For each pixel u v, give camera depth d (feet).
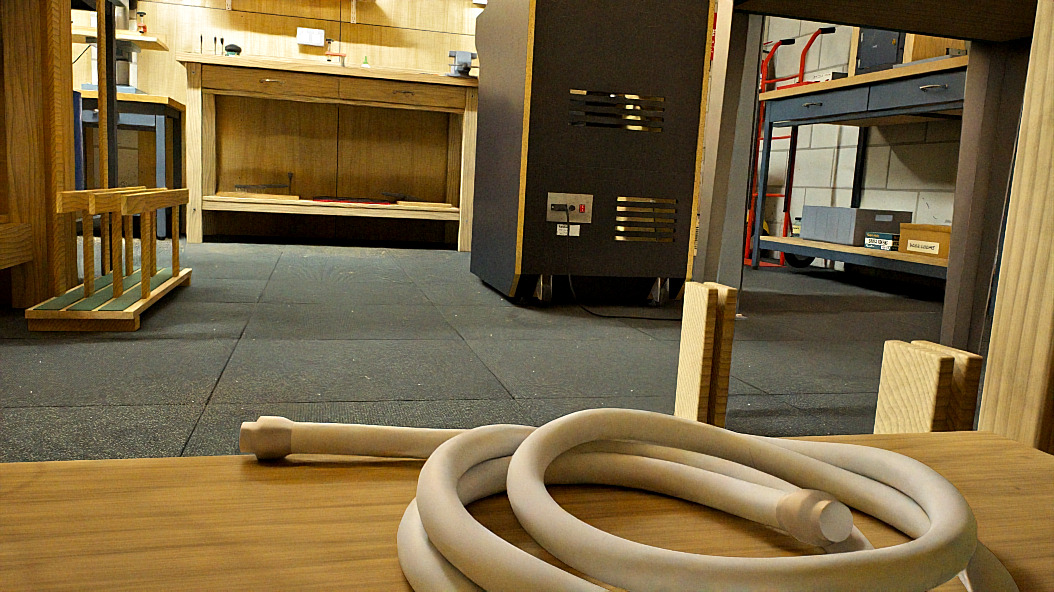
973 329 4.613
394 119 14.692
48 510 1.009
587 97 7.406
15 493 1.054
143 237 6.008
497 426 1.161
